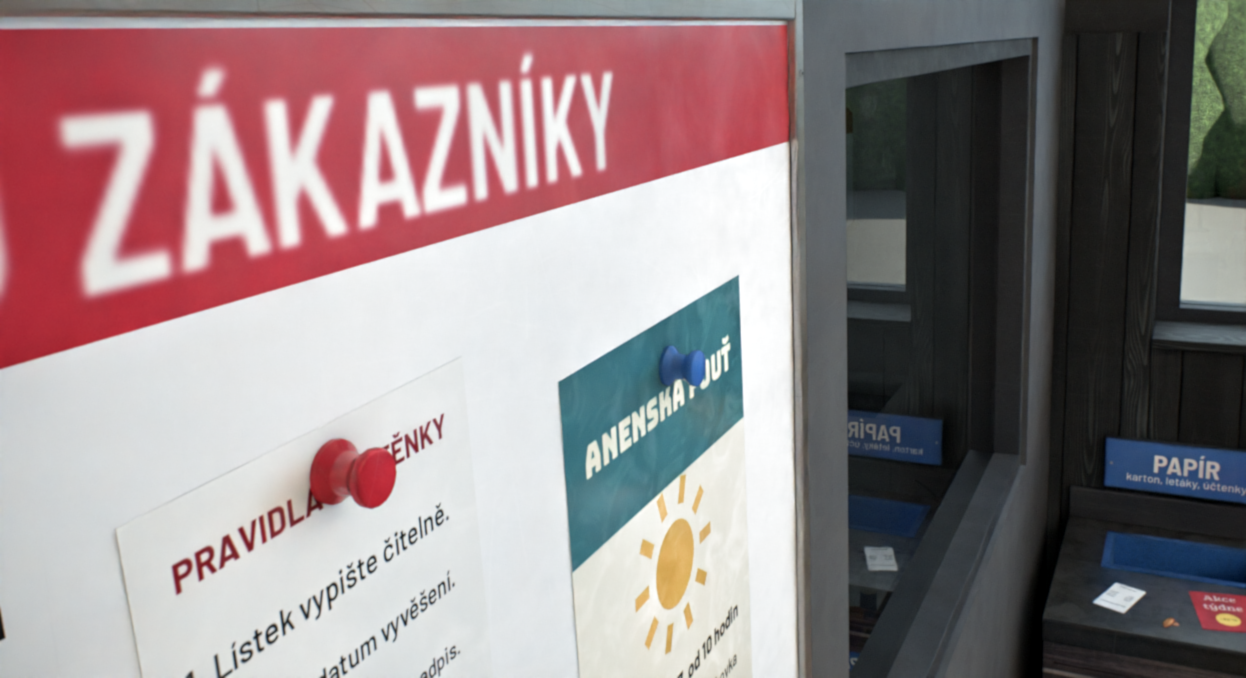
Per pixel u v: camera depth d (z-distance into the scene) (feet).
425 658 1.307
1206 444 7.633
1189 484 7.656
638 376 1.784
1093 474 7.994
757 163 2.228
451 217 1.309
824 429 2.898
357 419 1.177
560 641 1.602
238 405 1.029
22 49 0.820
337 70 1.123
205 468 0.998
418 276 1.261
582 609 1.653
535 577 1.529
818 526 2.895
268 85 1.040
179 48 0.947
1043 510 7.987
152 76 0.924
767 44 2.241
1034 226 6.662
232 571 1.031
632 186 1.731
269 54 1.039
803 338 2.496
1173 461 7.669
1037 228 6.800
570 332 1.581
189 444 0.980
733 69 2.083
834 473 3.006
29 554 0.848
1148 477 7.761
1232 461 7.509
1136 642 6.454
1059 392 7.979
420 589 1.292
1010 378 6.749
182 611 0.981
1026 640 7.432
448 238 1.306
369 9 1.134
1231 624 6.537
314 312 1.113
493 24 1.369
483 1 1.314
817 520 2.884
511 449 1.457
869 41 3.098
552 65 1.497
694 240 1.963
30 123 0.829
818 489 2.877
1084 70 7.474
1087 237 7.683
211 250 0.989
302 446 1.105
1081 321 7.814
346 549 1.172
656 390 1.848
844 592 3.163
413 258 1.251
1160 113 7.332
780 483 2.464
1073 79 7.516
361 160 1.162
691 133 1.924
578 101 1.565
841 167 2.914
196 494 0.988
